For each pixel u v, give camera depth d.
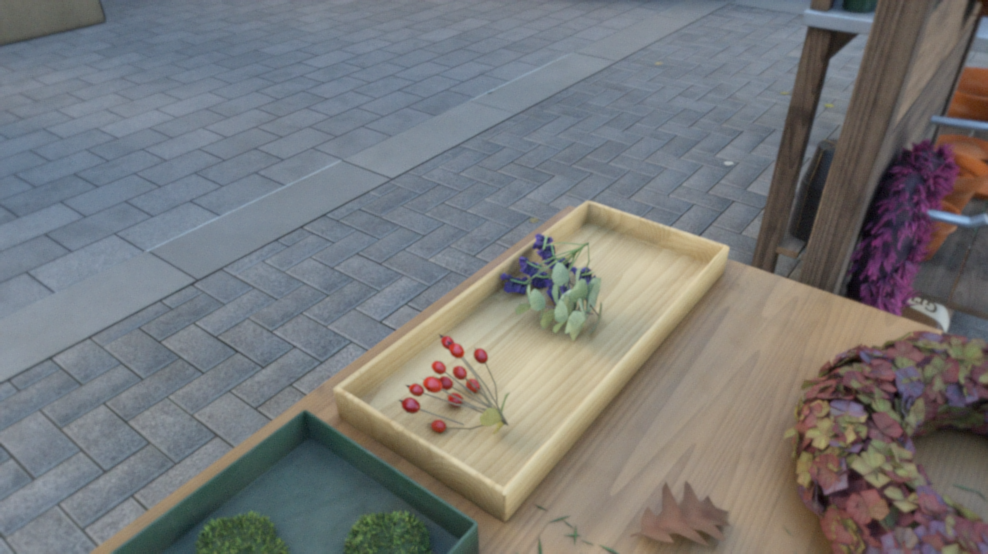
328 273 2.248
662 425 0.618
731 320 0.739
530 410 0.626
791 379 0.664
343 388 0.615
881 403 0.548
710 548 0.517
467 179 2.784
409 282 2.199
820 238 0.840
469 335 0.714
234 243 2.406
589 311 0.701
